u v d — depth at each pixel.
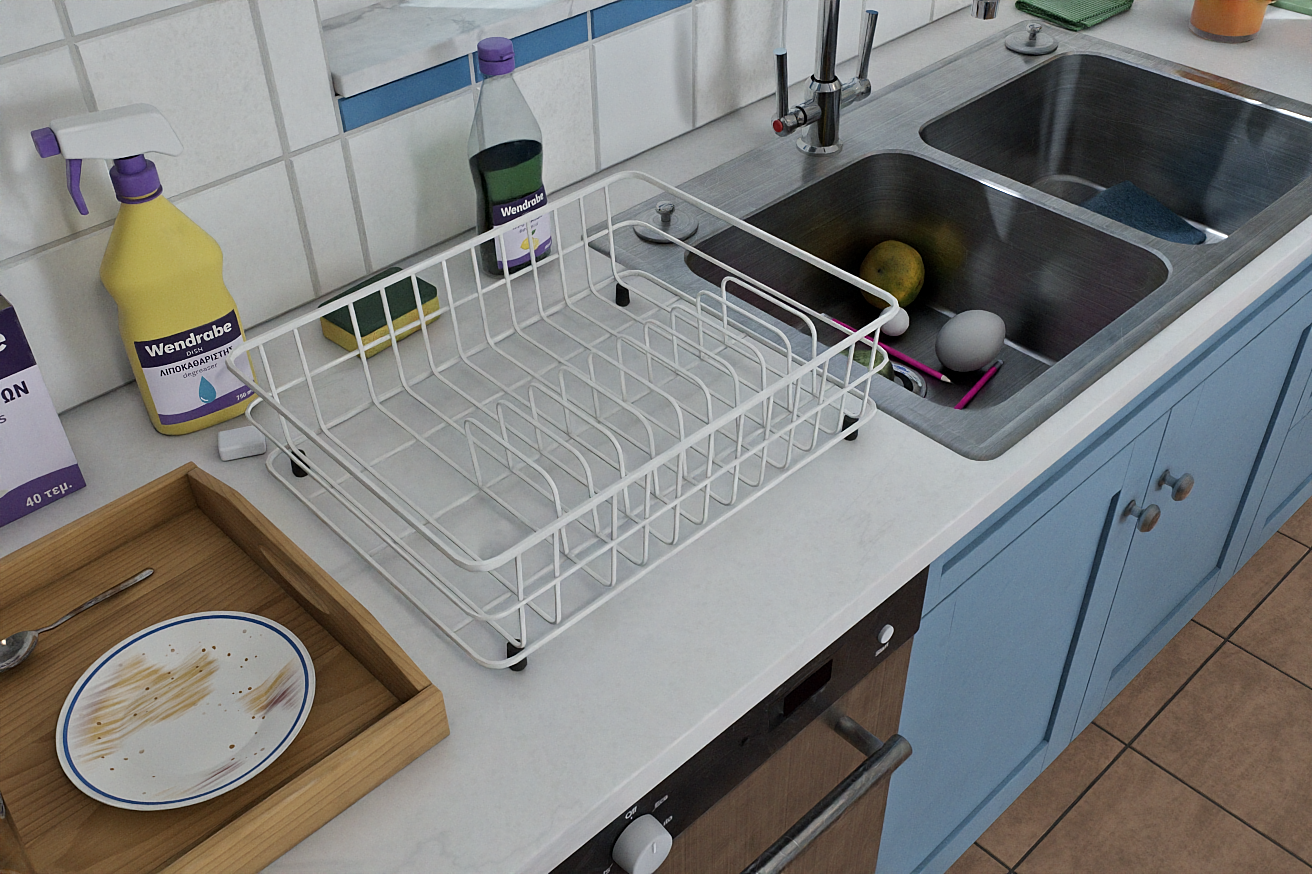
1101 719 1.944
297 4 1.067
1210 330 1.194
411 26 1.202
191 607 0.902
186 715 0.820
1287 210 1.320
